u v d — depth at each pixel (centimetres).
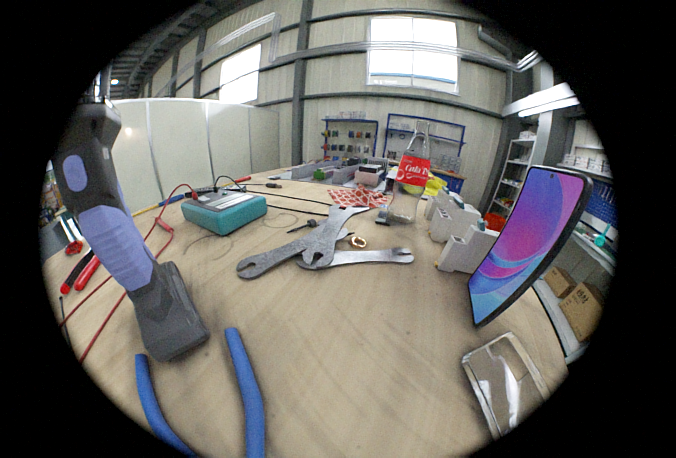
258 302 13.5
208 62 284.4
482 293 11.9
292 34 195.1
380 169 60.6
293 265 18.5
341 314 13.1
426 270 18.4
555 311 48.9
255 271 16.5
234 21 173.5
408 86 208.1
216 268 16.8
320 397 6.8
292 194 43.1
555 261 92.7
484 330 10.1
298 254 20.0
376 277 17.4
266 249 20.9
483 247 14.7
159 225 24.6
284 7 137.3
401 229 28.0
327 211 33.4
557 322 41.6
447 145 238.9
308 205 36.0
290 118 330.1
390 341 10.6
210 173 241.7
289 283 16.0
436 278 17.1
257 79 290.7
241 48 238.1
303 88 274.8
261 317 12.2
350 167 70.3
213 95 355.1
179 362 6.8
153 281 7.9
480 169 234.8
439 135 239.6
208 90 349.4
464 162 243.4
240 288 14.7
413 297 14.7
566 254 77.6
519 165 160.5
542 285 74.7
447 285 16.0
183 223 25.9
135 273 6.5
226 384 6.6
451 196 28.4
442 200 29.6
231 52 246.6
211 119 197.9
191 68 309.9
